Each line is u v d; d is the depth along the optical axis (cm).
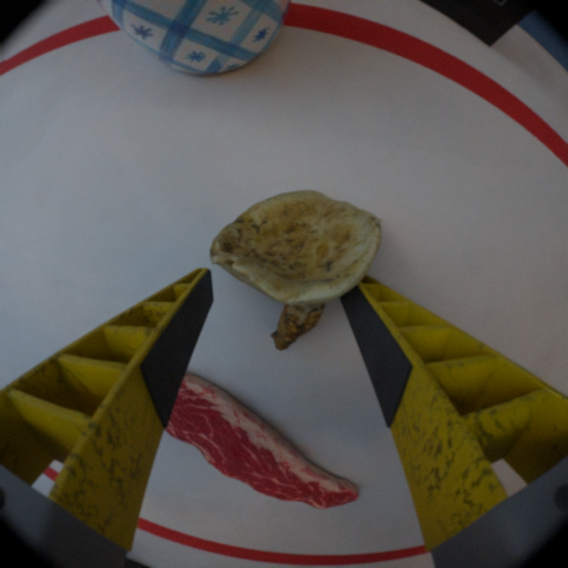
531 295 12.9
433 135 11.9
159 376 5.1
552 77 10.8
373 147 11.9
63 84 10.8
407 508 14.6
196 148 11.8
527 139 11.8
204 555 15.1
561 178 12.1
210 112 11.6
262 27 7.9
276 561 15.2
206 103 11.5
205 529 14.5
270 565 15.3
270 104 11.6
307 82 11.5
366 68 11.4
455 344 5.6
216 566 15.4
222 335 12.8
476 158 12.0
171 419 12.3
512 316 13.0
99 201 12.0
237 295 12.6
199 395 12.2
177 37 6.9
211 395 12.2
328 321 12.8
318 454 13.7
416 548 15.7
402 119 11.8
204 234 12.3
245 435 12.4
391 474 14.0
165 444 13.5
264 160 12.0
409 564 16.2
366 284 8.5
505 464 14.6
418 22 10.8
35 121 11.0
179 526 14.5
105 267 12.3
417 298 12.8
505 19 7.0
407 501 14.5
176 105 11.5
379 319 6.4
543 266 12.7
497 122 11.7
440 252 12.5
